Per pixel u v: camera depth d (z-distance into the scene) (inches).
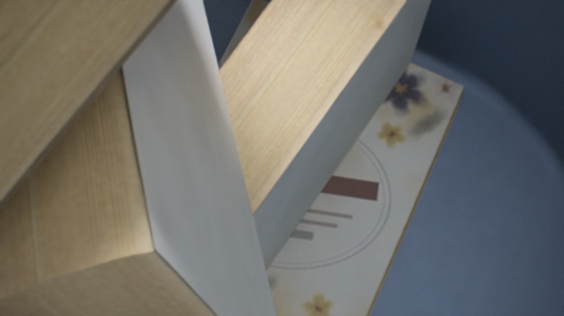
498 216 20.25
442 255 19.92
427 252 19.91
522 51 19.22
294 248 17.83
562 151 20.28
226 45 20.95
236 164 12.95
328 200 18.13
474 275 19.84
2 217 8.40
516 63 19.66
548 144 20.61
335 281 17.69
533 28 18.43
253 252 12.03
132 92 8.95
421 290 19.67
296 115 13.93
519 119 20.86
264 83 14.00
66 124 7.91
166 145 9.53
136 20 7.94
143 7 7.92
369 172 18.34
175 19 12.18
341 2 14.50
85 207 8.24
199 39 13.40
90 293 8.31
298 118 13.92
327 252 17.84
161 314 8.93
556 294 19.84
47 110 7.65
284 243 17.75
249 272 11.37
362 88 15.59
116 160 8.44
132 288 8.41
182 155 10.06
